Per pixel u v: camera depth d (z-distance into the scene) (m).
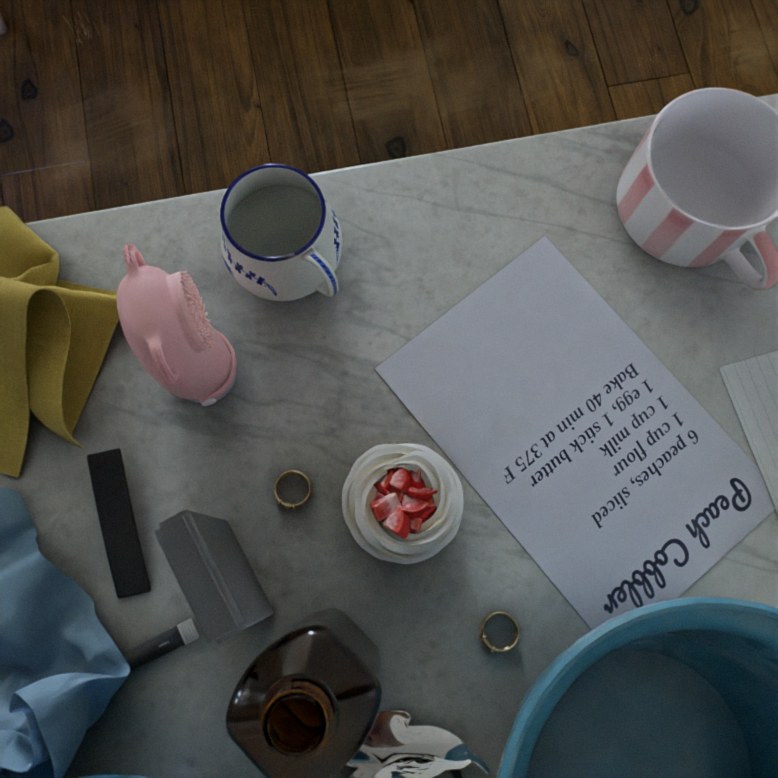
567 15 1.582
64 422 0.445
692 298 0.469
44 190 1.481
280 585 0.428
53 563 0.430
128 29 1.564
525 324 0.464
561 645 0.422
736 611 0.321
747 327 0.465
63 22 1.567
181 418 0.449
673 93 1.543
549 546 0.434
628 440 0.448
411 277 0.470
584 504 0.439
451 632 0.423
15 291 0.413
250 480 0.441
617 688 0.410
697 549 0.434
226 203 0.409
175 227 0.476
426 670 0.419
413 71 1.549
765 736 0.393
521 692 0.416
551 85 1.544
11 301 0.412
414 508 0.389
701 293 0.470
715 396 0.455
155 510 0.437
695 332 0.464
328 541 0.434
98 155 1.499
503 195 0.484
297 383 0.455
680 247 0.450
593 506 0.439
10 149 1.500
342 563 0.431
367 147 1.509
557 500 0.440
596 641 0.312
